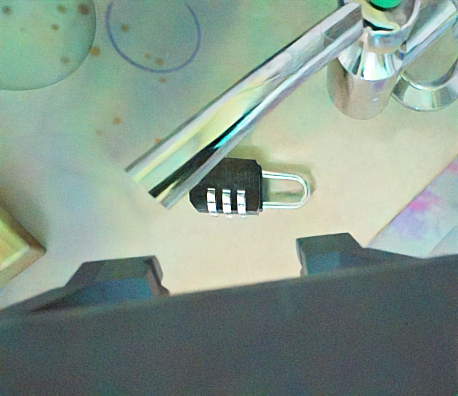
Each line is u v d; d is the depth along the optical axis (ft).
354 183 0.689
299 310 0.174
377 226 0.702
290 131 0.660
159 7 0.607
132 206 0.612
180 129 0.336
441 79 0.673
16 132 0.573
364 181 0.693
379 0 0.376
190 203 0.630
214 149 0.345
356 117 0.549
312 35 0.363
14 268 0.558
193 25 0.619
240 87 0.344
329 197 0.680
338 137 0.679
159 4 0.607
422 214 0.714
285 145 0.659
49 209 0.587
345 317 0.169
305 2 0.656
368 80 0.462
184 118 0.622
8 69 0.567
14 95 0.570
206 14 0.623
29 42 0.571
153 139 0.614
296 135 0.663
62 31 0.580
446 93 0.702
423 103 0.697
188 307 0.175
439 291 0.191
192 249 0.634
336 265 0.328
